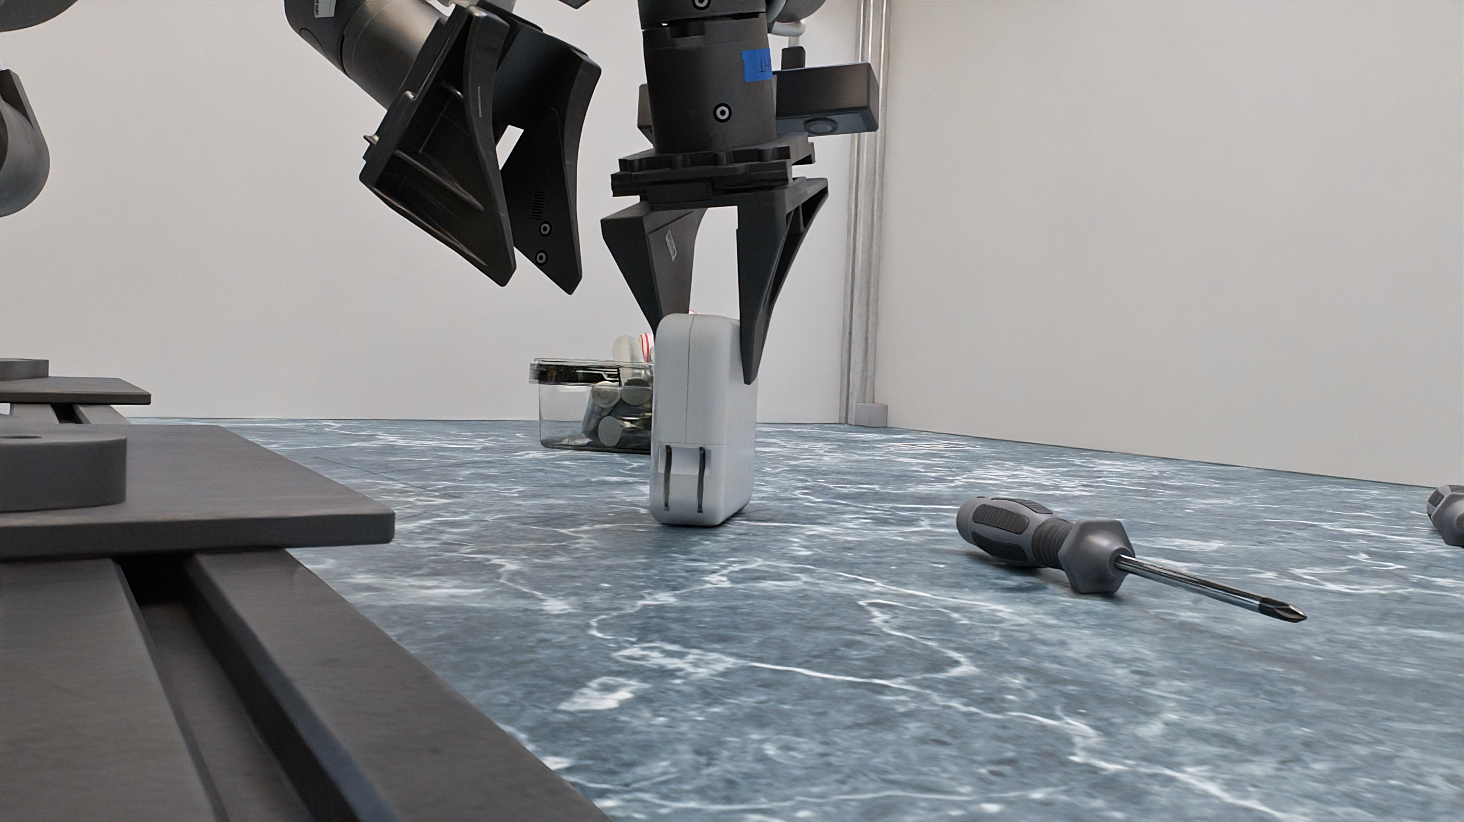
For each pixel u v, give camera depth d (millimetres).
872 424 1376
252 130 1064
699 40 504
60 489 174
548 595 351
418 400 1156
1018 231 1214
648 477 704
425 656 276
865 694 259
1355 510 682
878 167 1399
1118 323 1101
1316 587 419
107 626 130
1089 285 1132
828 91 591
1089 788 206
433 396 1164
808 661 286
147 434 312
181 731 97
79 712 100
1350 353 909
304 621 136
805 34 1371
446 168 556
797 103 595
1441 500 575
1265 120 974
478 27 527
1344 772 220
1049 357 1174
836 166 1403
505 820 81
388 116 567
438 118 556
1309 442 937
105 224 1007
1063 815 193
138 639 125
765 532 498
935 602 364
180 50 1031
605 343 1258
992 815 192
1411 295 870
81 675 111
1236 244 996
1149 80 1075
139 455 256
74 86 990
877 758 217
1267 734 242
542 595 351
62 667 113
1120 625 342
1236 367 994
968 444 1135
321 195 1099
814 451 964
